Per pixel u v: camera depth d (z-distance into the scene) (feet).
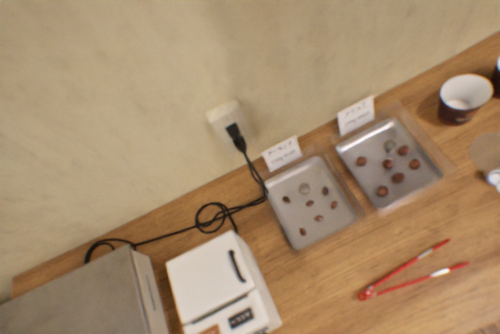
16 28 1.419
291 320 2.148
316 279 2.218
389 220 2.277
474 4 2.365
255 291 1.865
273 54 1.958
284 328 2.137
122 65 1.652
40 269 2.724
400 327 2.003
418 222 2.231
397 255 2.172
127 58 1.634
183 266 2.010
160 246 2.579
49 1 1.381
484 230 2.127
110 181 2.277
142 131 2.030
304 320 2.131
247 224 2.496
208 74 1.885
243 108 2.210
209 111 2.111
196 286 1.940
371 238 2.252
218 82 1.957
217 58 1.827
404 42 2.349
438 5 2.216
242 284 1.884
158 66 1.728
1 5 1.366
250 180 2.651
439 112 2.443
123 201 2.508
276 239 2.395
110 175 2.230
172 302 2.372
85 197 2.311
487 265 2.044
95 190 2.292
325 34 2.000
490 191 2.218
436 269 2.091
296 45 1.975
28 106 1.658
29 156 1.882
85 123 1.835
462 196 2.241
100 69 1.629
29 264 2.706
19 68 1.523
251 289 1.882
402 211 2.283
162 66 1.736
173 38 1.642
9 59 1.490
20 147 1.820
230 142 2.311
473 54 2.673
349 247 2.258
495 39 2.681
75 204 2.330
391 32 2.218
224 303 1.885
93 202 2.386
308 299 2.177
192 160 2.433
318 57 2.122
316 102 2.472
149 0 1.477
